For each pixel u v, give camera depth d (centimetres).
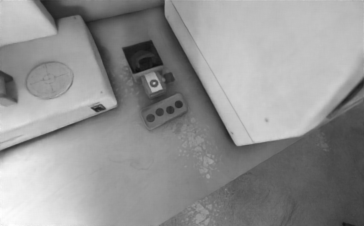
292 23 16.0
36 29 31.8
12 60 31.7
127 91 41.4
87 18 45.9
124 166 35.3
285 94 20.0
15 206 30.4
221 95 35.2
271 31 18.5
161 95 42.3
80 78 32.3
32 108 29.2
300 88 17.9
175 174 36.2
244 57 24.1
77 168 34.0
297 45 16.4
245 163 39.3
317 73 15.7
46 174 32.9
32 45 33.3
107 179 34.0
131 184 34.3
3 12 27.1
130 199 33.4
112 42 45.7
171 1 40.4
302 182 130.8
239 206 118.3
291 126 21.0
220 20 25.9
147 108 39.2
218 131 41.1
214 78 35.1
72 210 31.4
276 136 24.5
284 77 19.2
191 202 34.8
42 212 30.7
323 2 13.2
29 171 32.6
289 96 19.6
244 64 24.7
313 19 14.3
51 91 30.4
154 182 35.1
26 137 32.1
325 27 13.7
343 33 12.8
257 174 128.0
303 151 140.2
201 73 40.3
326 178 134.8
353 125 156.9
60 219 30.7
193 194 35.3
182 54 47.7
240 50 24.3
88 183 33.3
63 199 31.8
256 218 117.1
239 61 25.5
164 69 45.1
